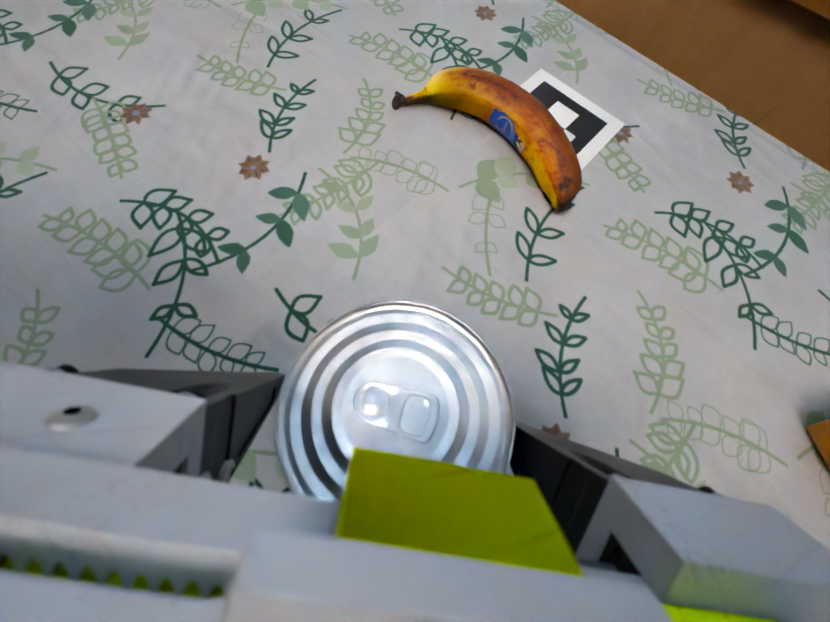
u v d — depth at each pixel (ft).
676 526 0.211
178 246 0.763
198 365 0.679
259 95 0.932
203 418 0.225
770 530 0.230
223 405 0.261
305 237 0.794
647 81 1.071
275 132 0.893
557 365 0.734
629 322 0.782
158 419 0.196
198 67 0.950
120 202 0.789
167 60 0.951
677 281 0.829
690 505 0.236
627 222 0.878
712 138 1.006
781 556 0.207
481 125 0.955
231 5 1.048
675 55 1.552
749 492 0.675
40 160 0.812
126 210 0.784
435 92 0.912
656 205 0.904
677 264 0.846
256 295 0.738
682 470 0.680
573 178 0.813
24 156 0.812
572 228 0.859
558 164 0.818
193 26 1.004
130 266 0.739
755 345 0.786
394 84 0.984
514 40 1.091
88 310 0.700
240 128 0.889
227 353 0.691
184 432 0.204
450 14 1.111
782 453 0.706
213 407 0.237
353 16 1.072
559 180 0.817
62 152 0.824
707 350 0.773
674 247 0.862
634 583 0.202
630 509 0.226
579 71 1.063
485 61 1.046
